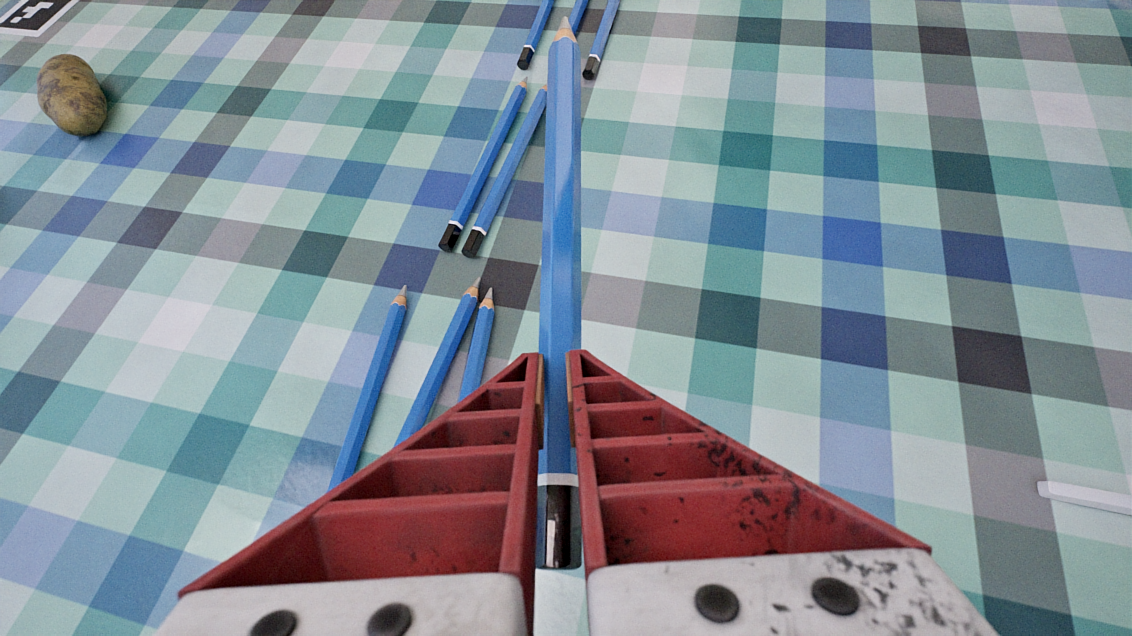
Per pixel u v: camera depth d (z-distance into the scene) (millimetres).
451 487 89
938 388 290
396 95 451
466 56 469
